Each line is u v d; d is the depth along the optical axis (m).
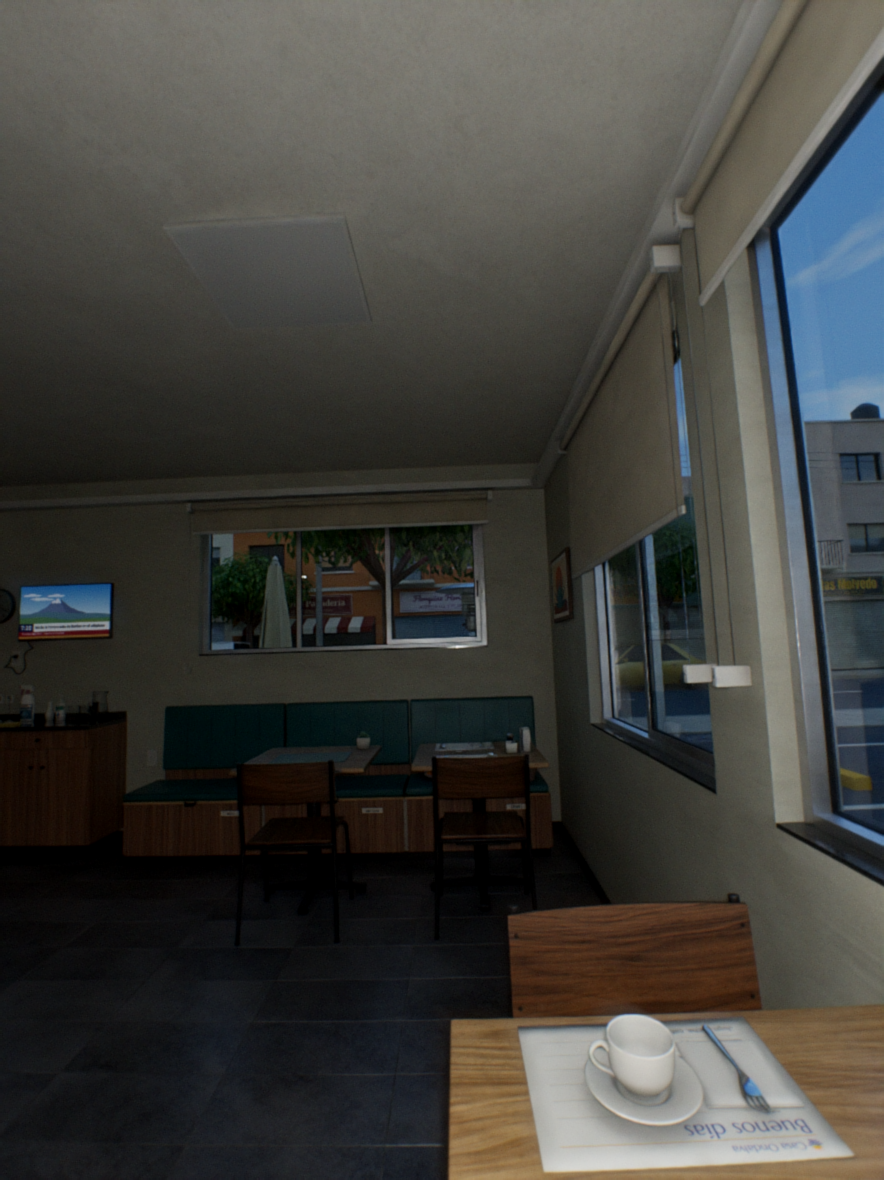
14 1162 1.437
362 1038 1.918
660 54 1.327
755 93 1.146
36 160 1.551
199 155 1.565
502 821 2.879
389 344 2.599
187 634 4.288
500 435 3.764
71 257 1.944
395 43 1.287
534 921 1.068
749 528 1.352
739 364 1.394
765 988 1.332
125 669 4.272
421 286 2.188
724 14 1.238
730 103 1.245
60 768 3.787
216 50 1.285
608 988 1.050
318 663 4.237
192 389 2.962
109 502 4.312
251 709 4.161
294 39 1.269
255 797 2.660
